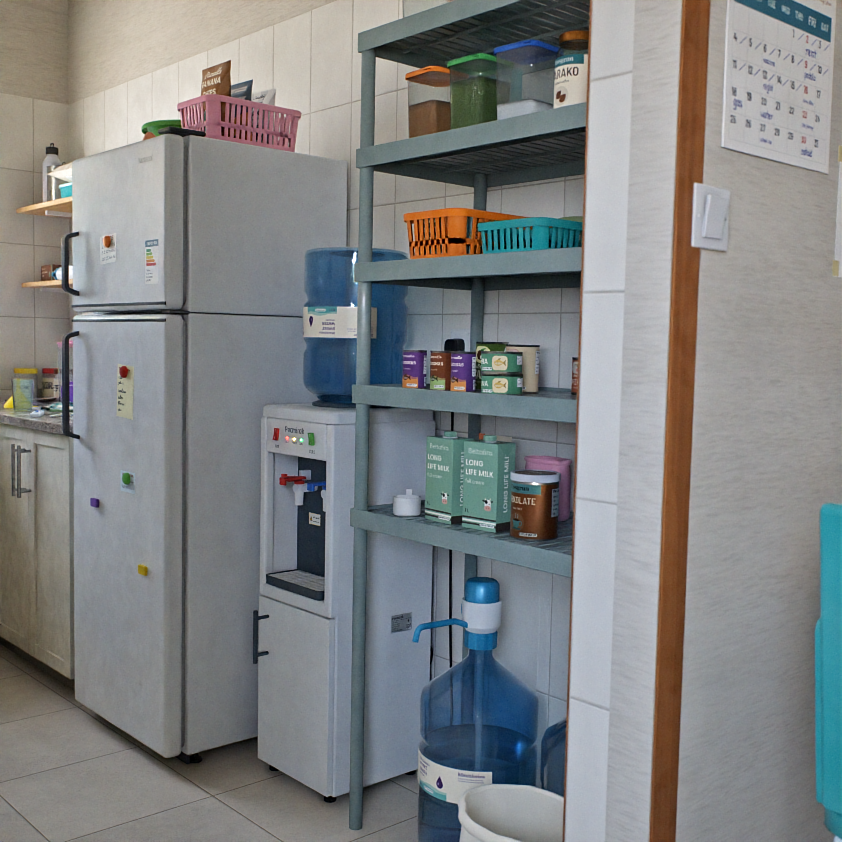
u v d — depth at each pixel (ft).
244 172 8.787
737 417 4.991
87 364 9.555
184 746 8.856
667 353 4.573
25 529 11.070
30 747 9.273
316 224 9.318
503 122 6.390
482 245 6.806
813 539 5.581
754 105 4.863
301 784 8.617
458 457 7.192
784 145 5.065
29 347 14.165
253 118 8.978
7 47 13.690
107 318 9.215
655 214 4.594
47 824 7.814
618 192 4.741
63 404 9.656
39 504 10.823
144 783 8.572
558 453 7.864
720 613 5.014
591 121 4.843
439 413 8.847
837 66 5.390
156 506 8.638
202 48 11.560
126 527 9.070
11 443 11.359
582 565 4.977
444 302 8.752
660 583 4.643
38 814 7.974
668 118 4.526
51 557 10.633
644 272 4.649
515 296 8.139
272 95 9.222
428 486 7.384
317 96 9.990
